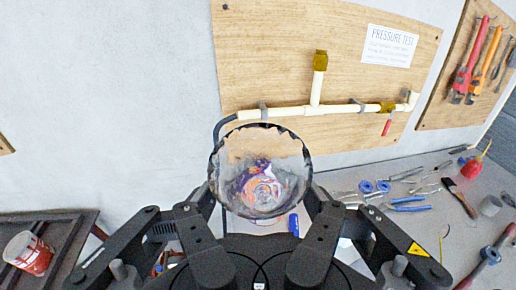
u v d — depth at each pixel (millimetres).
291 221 478
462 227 438
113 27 272
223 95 406
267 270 54
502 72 524
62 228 474
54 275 342
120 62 319
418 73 461
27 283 302
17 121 305
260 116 402
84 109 354
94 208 573
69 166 437
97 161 454
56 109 329
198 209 101
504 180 594
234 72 378
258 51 358
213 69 382
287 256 61
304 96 450
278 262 58
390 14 339
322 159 648
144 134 442
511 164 1176
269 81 407
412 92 450
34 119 321
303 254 51
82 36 261
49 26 224
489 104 650
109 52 299
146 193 579
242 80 393
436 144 775
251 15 309
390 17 344
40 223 449
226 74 377
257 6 300
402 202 546
